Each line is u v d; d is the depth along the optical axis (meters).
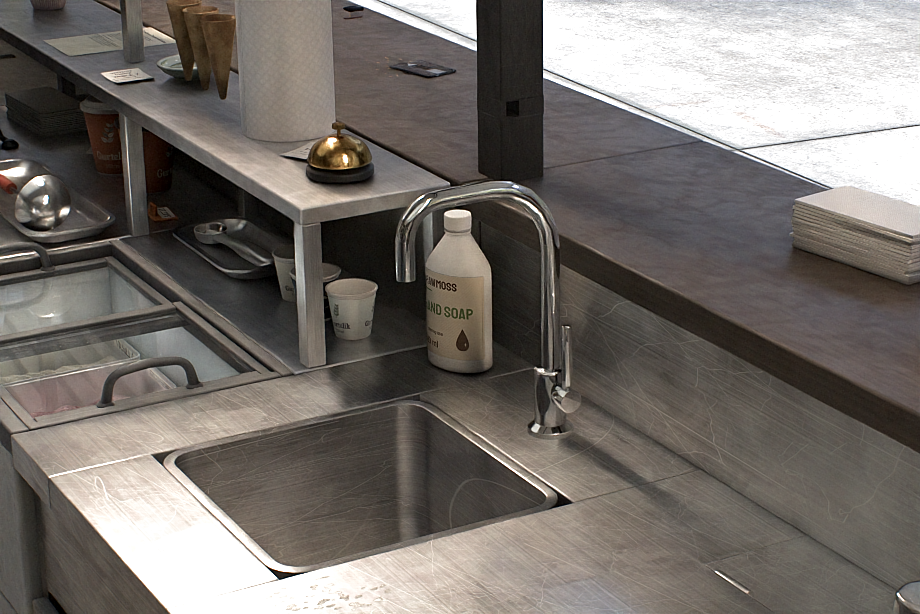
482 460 2.277
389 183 2.514
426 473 2.409
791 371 1.990
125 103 2.901
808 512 2.052
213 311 2.694
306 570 2.008
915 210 2.204
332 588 1.971
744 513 2.109
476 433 2.309
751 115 7.019
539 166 2.531
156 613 1.966
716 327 2.089
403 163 2.594
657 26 8.322
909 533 1.918
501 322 2.547
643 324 2.259
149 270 2.846
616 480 2.187
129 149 2.937
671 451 2.254
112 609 2.165
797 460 2.053
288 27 2.645
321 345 2.495
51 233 2.935
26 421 2.370
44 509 2.331
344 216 2.456
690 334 2.181
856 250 2.192
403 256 2.143
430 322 2.479
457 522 2.360
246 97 2.701
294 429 2.336
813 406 2.013
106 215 3.014
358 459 2.390
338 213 2.451
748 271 2.198
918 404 1.855
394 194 2.481
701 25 8.326
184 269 2.847
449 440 2.340
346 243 2.945
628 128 2.740
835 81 7.436
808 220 2.240
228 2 3.533
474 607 1.931
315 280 2.464
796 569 1.993
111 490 2.183
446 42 3.227
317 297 2.473
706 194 2.459
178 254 2.908
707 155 2.614
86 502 2.157
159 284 2.811
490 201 2.461
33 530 2.379
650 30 8.257
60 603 2.343
